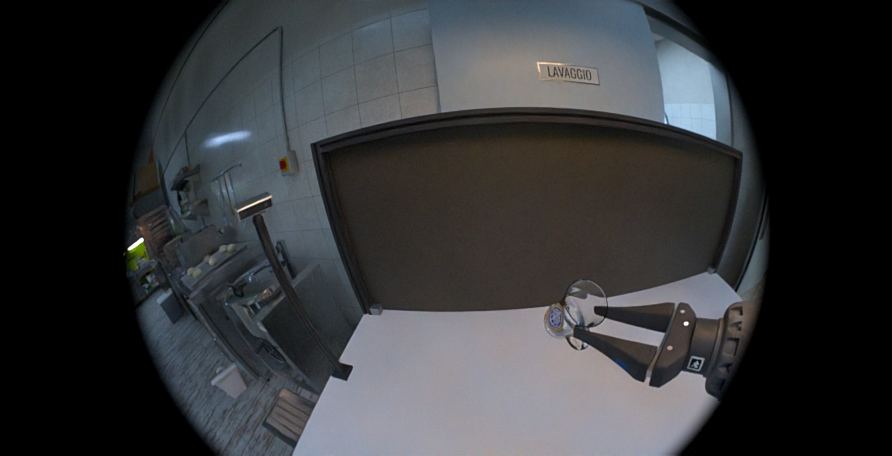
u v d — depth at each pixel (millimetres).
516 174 575
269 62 735
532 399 437
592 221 598
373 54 716
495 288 741
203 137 1003
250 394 888
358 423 403
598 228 604
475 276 728
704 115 997
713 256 550
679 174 469
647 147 467
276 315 750
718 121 498
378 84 777
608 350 176
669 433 160
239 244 1221
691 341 94
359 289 770
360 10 610
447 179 605
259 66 743
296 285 909
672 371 96
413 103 800
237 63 710
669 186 496
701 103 973
